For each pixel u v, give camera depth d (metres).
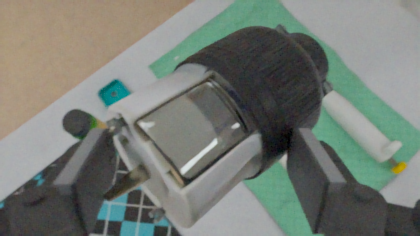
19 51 1.358
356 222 0.072
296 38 0.153
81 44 1.356
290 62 0.120
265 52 0.119
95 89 0.442
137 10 1.397
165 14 1.385
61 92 1.293
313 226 0.097
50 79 1.312
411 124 0.405
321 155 0.100
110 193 0.107
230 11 0.467
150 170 0.110
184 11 0.474
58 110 0.435
